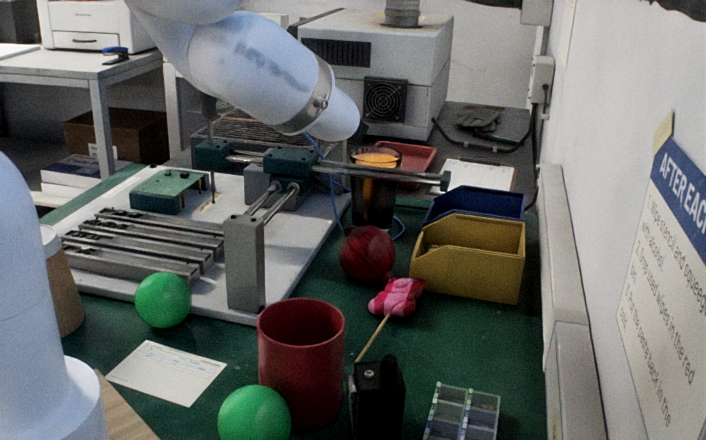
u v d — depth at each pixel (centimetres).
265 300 74.1
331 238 93.8
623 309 44.5
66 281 68.9
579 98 86.2
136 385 62.0
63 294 68.2
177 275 71.0
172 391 61.4
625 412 40.3
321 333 61.1
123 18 226.3
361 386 50.1
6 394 41.9
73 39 232.2
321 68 53.8
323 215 97.9
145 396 60.6
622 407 41.3
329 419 57.8
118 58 222.5
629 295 43.4
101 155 217.2
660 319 35.4
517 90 244.0
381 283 82.2
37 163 278.6
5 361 40.9
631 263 44.1
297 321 61.0
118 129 255.3
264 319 58.1
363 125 60.9
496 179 129.1
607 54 67.0
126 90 290.4
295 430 56.9
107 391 59.3
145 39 237.2
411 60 139.9
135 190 97.9
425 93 142.2
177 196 96.5
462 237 87.3
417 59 139.5
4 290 39.2
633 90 51.7
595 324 54.5
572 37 104.7
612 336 47.4
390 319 74.5
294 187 80.8
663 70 42.6
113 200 100.9
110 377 62.9
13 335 40.7
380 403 50.3
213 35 48.9
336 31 141.7
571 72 100.0
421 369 66.0
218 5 43.8
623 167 51.9
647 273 39.5
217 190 106.0
